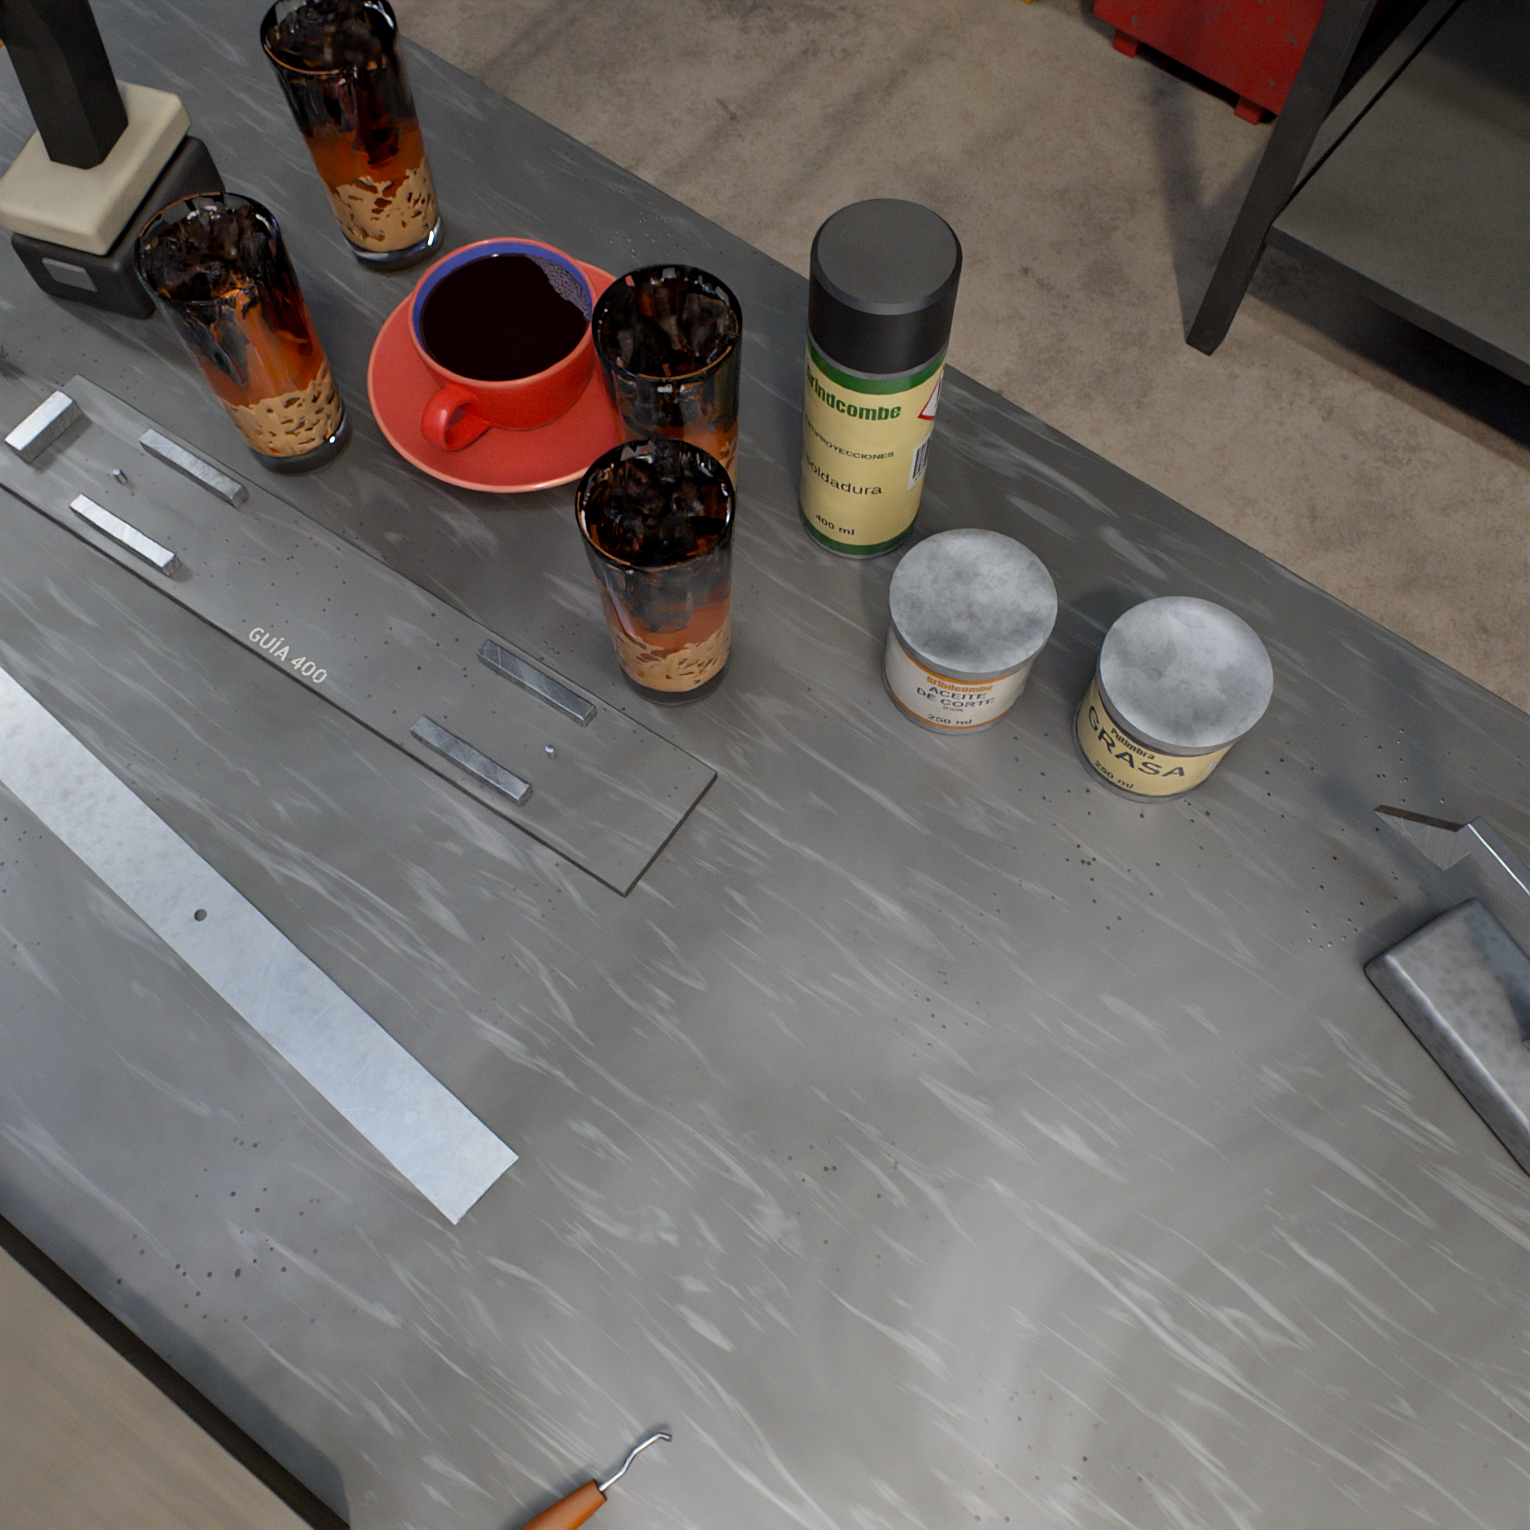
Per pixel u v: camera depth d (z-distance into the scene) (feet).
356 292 2.804
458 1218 2.111
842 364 2.083
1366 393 6.383
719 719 2.440
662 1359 2.045
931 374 2.128
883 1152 2.157
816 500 2.448
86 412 2.662
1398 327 6.526
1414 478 6.206
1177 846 2.348
